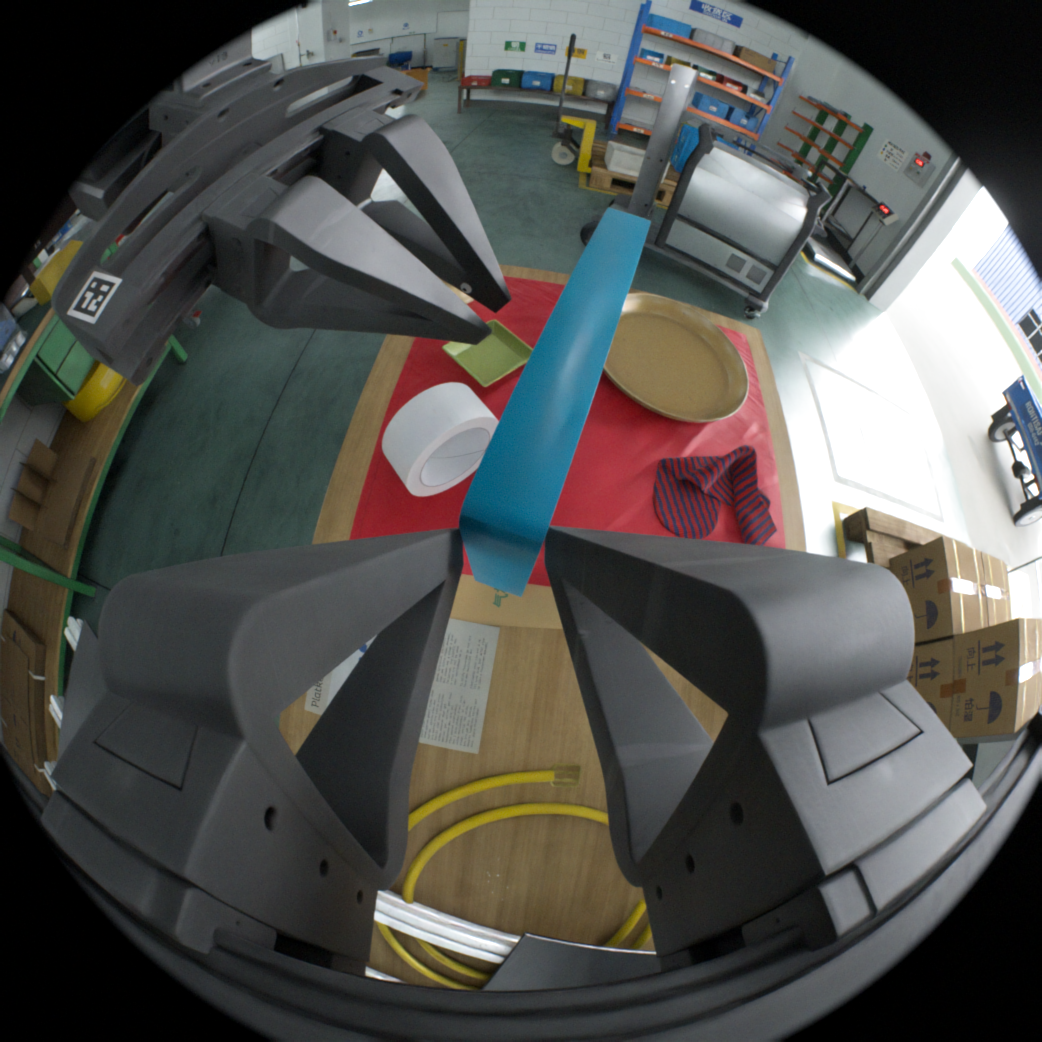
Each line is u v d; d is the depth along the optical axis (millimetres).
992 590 857
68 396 686
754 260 1410
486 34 1814
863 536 1229
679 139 2005
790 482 480
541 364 96
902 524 1235
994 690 511
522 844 313
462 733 347
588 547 62
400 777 51
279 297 97
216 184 53
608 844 319
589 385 95
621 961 235
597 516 430
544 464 88
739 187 1118
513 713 358
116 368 61
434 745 340
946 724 676
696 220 1384
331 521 400
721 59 1645
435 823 313
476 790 320
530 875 301
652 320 539
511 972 225
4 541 615
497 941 250
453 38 3837
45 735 525
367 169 88
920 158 842
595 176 1973
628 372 494
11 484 662
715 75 1750
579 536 69
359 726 54
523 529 84
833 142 1791
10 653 518
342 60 52
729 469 462
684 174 1188
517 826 320
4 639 524
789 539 450
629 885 301
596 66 2193
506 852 309
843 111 1336
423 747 338
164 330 71
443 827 312
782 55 1207
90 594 900
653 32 1389
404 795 52
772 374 549
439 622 77
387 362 474
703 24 1214
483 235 107
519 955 236
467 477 430
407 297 94
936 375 2091
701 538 434
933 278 3972
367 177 94
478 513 84
